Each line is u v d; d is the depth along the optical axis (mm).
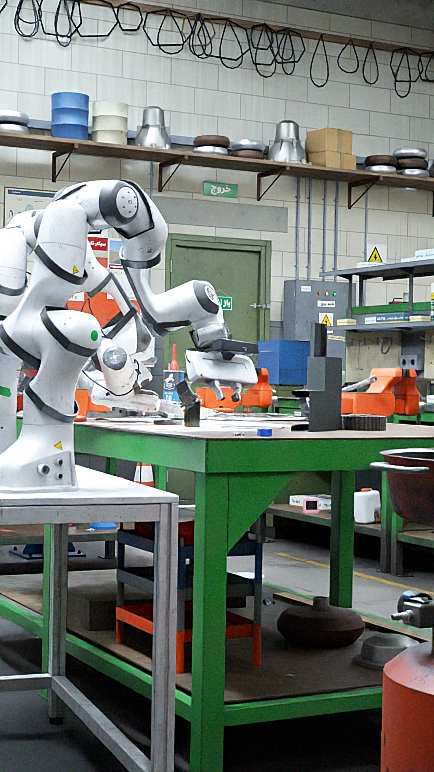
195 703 2991
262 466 3021
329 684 3246
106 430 3485
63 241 2763
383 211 10568
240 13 9937
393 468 1867
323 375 3479
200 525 2982
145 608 3722
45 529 3924
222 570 2982
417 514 1903
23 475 2680
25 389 2759
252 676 3318
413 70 10689
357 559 7088
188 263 9804
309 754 3382
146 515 2669
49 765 3245
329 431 3470
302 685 3230
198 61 9776
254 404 5211
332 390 3519
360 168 10460
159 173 9631
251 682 3252
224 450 2974
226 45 9884
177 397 5158
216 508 2973
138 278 3070
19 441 2747
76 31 9322
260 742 3485
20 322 2773
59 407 2745
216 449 2964
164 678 2685
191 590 3369
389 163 10136
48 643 3888
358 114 10445
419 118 10723
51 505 2610
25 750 3371
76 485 2762
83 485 2890
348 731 3611
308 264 10221
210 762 2974
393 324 7211
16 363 3335
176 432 3229
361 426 3563
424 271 7739
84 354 2714
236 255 9994
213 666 2974
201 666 2967
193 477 9845
